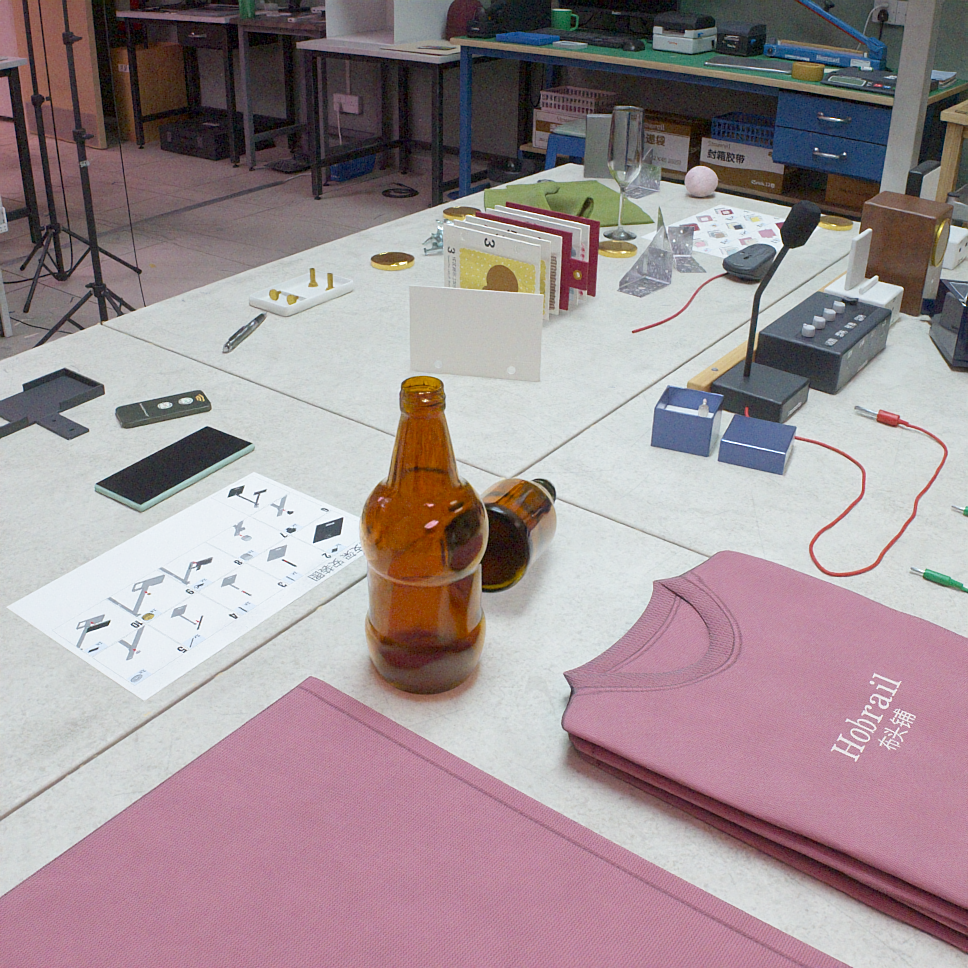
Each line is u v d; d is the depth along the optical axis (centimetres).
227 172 530.2
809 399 126.8
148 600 90.6
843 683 76.9
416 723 78.1
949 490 108.4
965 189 196.7
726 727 73.0
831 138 330.4
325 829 68.6
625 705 75.2
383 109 517.7
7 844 66.9
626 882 65.0
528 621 88.9
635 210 194.7
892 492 107.9
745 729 72.7
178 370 132.1
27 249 423.7
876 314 136.9
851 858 63.6
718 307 153.1
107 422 119.6
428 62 415.3
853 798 66.8
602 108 437.5
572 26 439.7
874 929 62.0
